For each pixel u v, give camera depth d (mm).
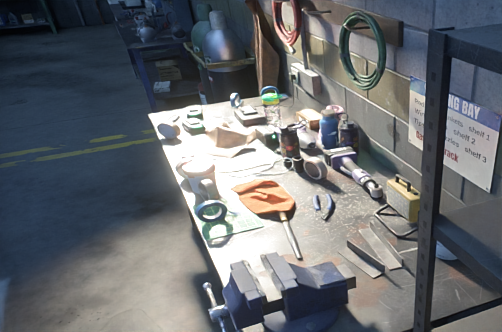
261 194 1783
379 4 1642
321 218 1659
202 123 2351
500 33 690
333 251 1495
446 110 803
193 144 2213
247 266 1177
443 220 909
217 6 3803
